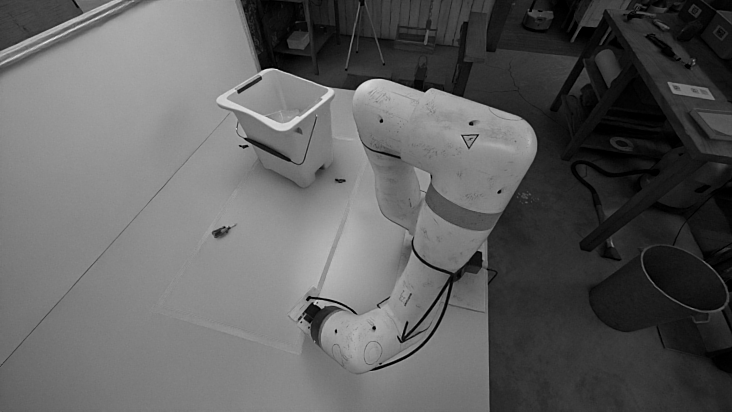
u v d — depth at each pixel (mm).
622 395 1394
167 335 824
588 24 3556
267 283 917
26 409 720
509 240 1933
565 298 1688
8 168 721
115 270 950
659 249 1417
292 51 3196
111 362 783
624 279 1427
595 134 2318
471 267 877
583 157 2421
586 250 1871
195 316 856
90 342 814
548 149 2486
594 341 1543
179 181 1195
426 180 1185
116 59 916
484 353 787
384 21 3688
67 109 816
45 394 739
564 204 2116
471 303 863
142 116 1036
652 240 1922
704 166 1762
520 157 373
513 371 1461
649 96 1952
